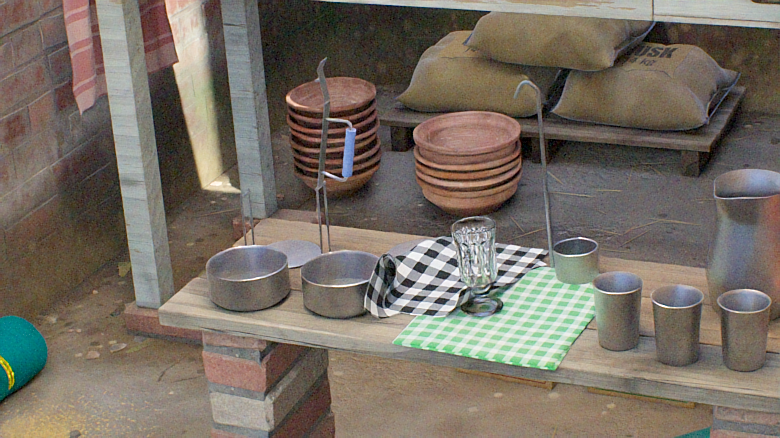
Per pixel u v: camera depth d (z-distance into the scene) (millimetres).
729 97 5185
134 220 4123
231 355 2739
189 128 4968
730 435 2428
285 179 5099
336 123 4786
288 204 4926
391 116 5232
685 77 4942
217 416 2791
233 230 4687
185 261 4618
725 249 2474
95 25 4057
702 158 4918
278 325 2595
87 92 4022
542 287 2644
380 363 4025
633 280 2456
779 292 2477
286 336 2594
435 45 5376
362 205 4883
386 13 5707
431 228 4706
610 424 3704
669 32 5339
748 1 3329
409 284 2685
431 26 5659
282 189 5031
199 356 4117
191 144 4988
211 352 2753
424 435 3715
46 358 4059
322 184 2746
